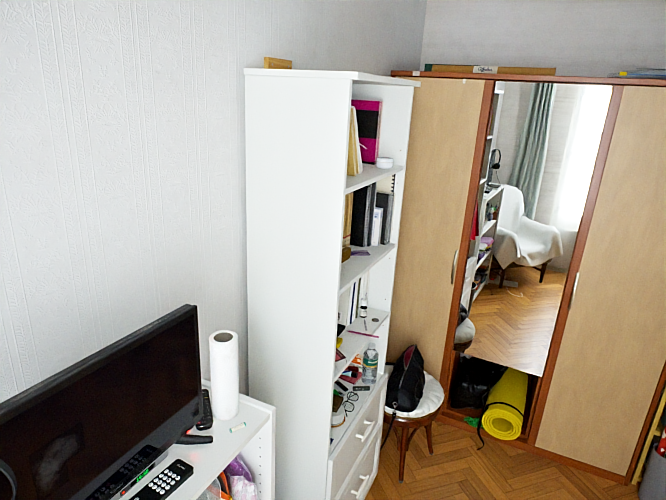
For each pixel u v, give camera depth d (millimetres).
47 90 813
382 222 1783
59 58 822
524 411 2707
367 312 1926
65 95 845
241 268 1478
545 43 2515
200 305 1323
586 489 2267
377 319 1860
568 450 2383
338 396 1750
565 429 2359
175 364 955
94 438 796
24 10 754
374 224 1764
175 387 969
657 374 2091
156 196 1093
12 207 797
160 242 1134
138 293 1099
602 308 2118
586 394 2261
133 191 1029
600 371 2200
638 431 2198
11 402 663
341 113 1181
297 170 1287
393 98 1679
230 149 1313
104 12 884
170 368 943
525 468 2380
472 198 2242
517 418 2401
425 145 2275
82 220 926
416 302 2538
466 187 2242
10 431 653
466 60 2717
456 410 2686
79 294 952
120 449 857
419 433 2591
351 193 1689
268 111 1276
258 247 1427
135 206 1042
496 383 2597
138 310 1110
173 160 1121
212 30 1158
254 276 1467
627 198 1952
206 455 1024
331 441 1622
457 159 2224
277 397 1574
